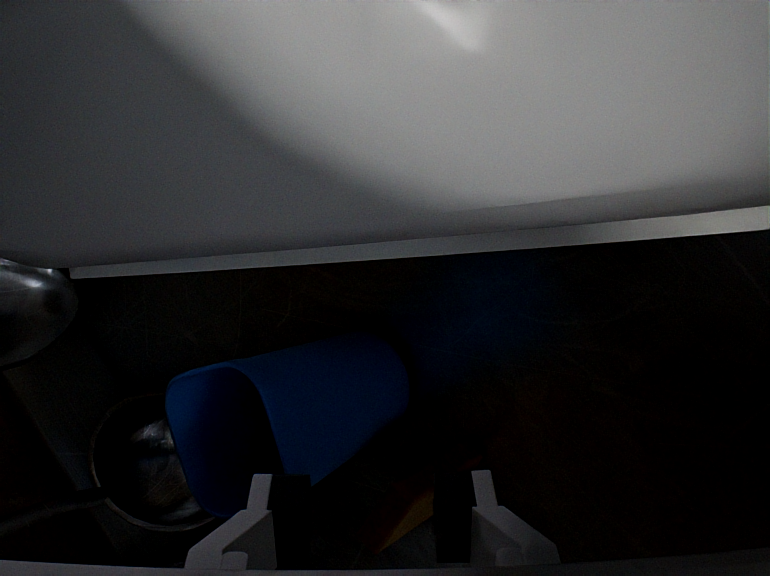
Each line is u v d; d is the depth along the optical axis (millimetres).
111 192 121
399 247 119
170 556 475
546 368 365
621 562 171
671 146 76
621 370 343
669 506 335
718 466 321
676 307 327
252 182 105
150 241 127
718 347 317
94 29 113
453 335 393
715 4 72
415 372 408
